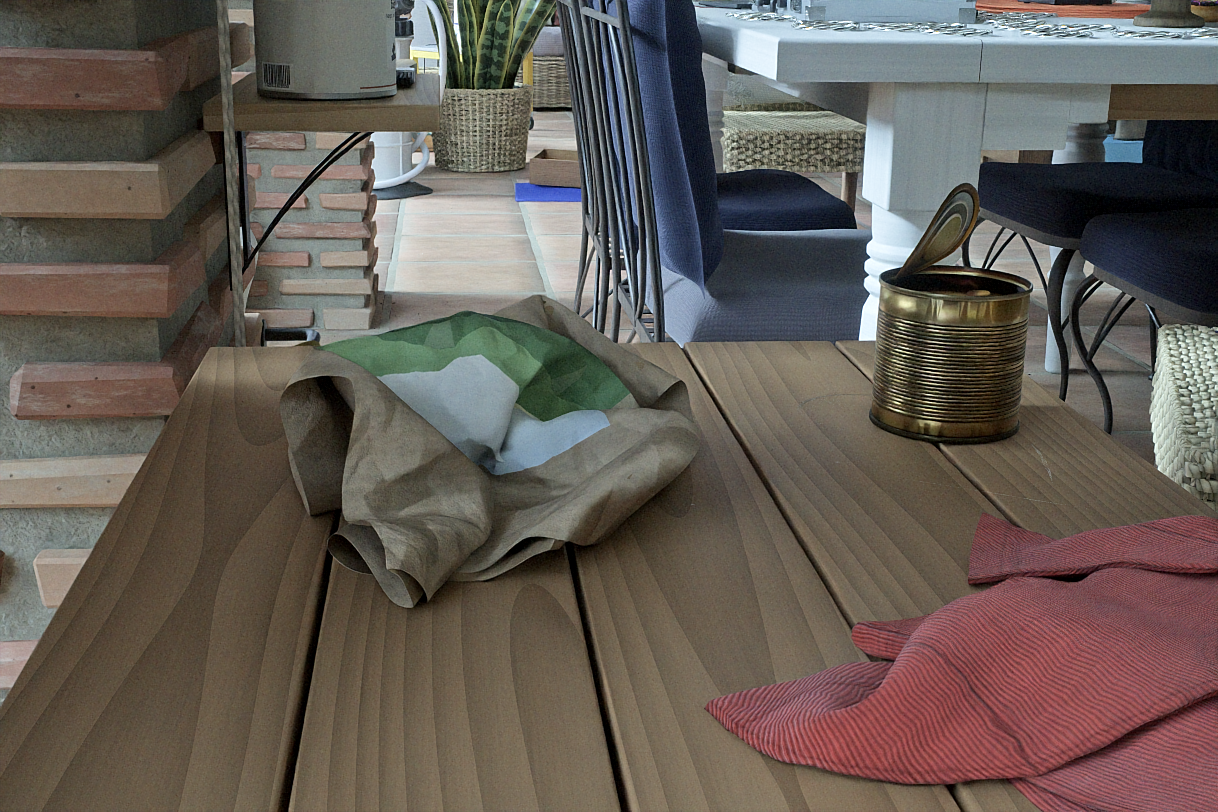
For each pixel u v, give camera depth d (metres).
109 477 1.006
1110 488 0.738
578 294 2.798
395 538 0.579
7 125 0.951
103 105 0.939
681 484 0.734
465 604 0.596
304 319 3.488
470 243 4.579
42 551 1.030
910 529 0.681
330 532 0.672
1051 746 0.467
